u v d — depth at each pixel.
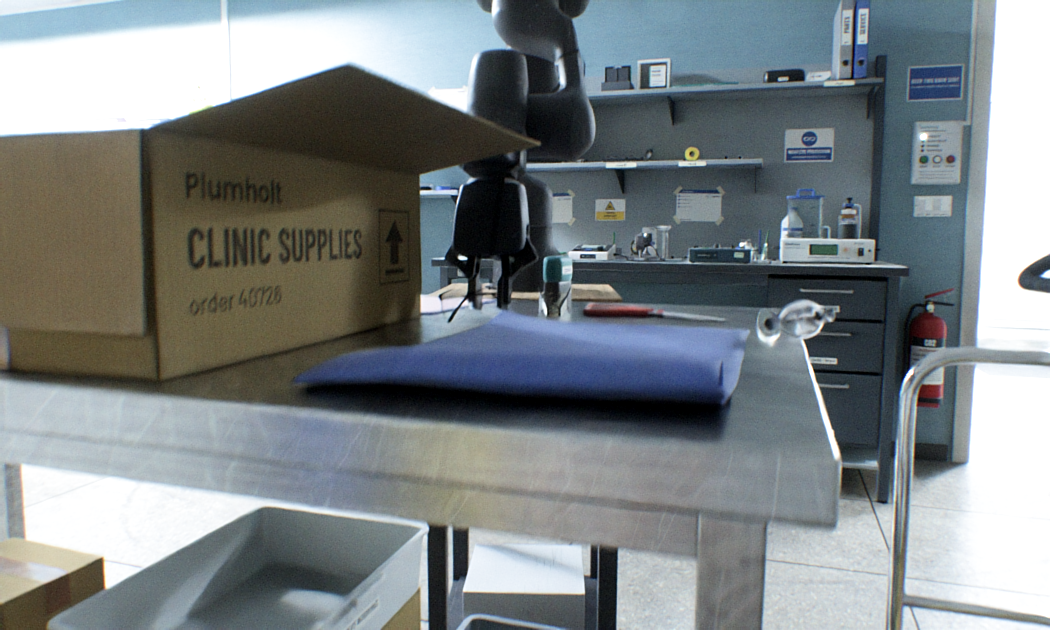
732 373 0.583
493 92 0.993
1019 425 3.928
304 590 1.127
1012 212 5.665
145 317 0.541
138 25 4.455
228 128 0.573
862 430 2.788
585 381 0.465
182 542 2.391
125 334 0.545
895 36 3.209
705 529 0.435
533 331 0.827
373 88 0.543
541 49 1.181
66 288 0.560
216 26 4.282
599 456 0.415
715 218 3.480
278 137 0.629
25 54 4.756
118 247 0.542
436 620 1.499
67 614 0.867
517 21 1.162
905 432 1.049
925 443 3.317
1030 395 4.672
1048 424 3.951
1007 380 5.157
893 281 2.689
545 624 1.567
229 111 0.529
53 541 2.389
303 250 0.723
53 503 2.723
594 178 3.641
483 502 0.487
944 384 3.276
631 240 3.613
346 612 0.917
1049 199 5.581
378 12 3.957
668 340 0.765
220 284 0.611
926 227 3.241
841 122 3.274
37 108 4.766
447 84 3.872
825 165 3.311
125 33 4.491
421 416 0.457
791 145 3.346
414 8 3.891
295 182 0.706
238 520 1.158
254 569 1.187
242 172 0.632
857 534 2.487
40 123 4.769
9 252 0.574
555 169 3.441
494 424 0.439
